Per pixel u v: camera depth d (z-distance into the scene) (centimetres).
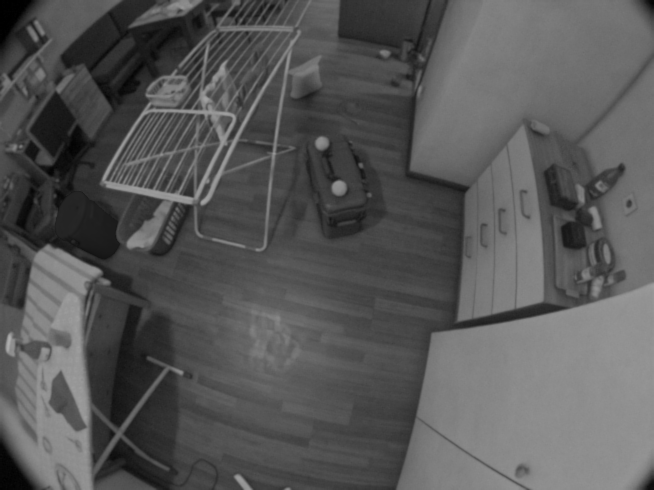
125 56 187.2
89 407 57.4
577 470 29.3
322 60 236.9
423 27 222.1
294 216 178.9
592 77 76.4
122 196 177.8
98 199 176.0
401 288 166.8
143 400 111.1
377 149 200.9
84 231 127.0
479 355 93.9
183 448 123.9
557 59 79.2
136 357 140.6
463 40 97.2
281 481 122.8
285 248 171.4
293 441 132.8
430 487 86.7
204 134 199.5
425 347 155.3
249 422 134.9
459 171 175.7
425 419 121.3
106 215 149.3
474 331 103.4
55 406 49.6
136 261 161.9
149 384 135.8
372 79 229.8
